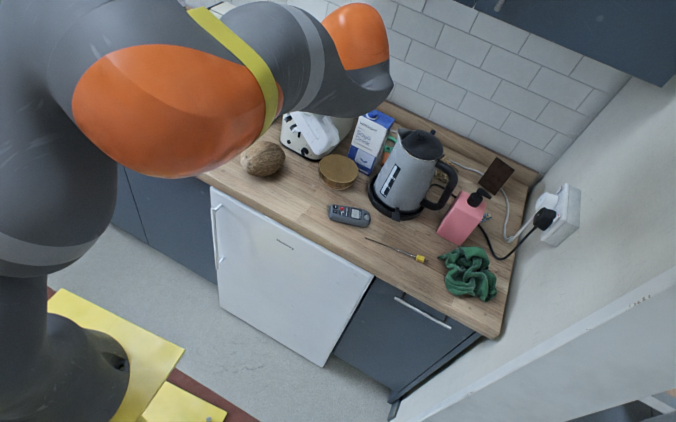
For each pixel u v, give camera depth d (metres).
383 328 1.247
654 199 0.649
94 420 0.703
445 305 0.952
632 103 0.918
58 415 0.635
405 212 1.084
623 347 0.615
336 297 1.183
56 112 0.333
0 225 0.339
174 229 1.477
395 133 1.353
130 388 0.778
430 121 1.340
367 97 0.587
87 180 0.371
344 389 1.647
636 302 0.550
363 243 1.015
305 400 1.587
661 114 0.766
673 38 0.676
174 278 1.798
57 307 0.846
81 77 0.271
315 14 1.275
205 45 0.310
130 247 1.849
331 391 1.630
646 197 0.674
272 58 0.381
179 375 1.541
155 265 1.819
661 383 0.629
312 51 0.452
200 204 1.258
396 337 1.247
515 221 1.196
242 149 0.363
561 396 0.778
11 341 0.448
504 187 1.292
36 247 0.362
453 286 0.966
